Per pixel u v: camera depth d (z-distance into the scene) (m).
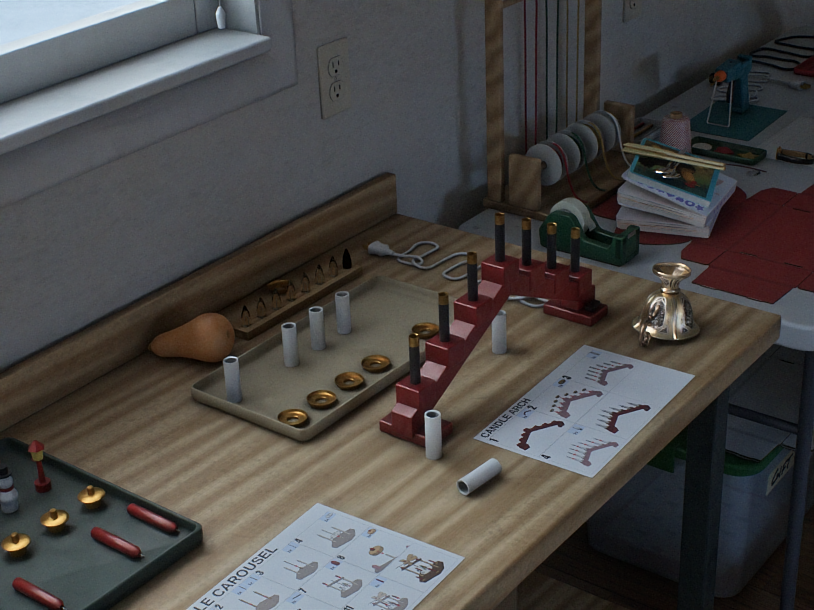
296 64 2.128
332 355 1.955
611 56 2.909
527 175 2.466
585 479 1.671
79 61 1.895
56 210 1.834
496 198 2.528
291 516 1.628
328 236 2.258
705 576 2.200
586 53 2.686
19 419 1.834
